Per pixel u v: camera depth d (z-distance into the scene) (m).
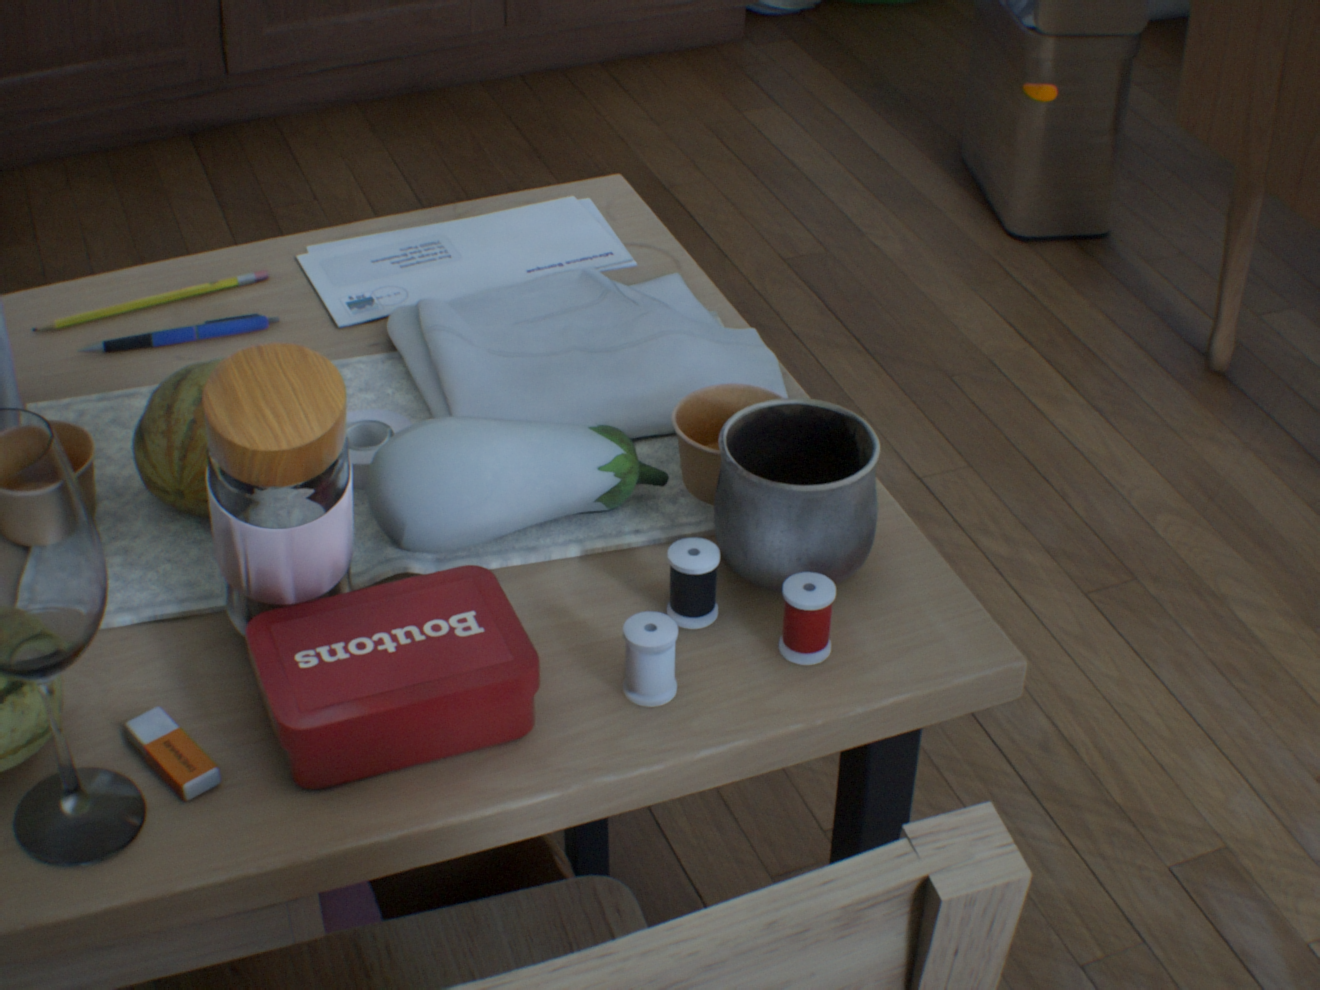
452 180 3.106
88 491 1.117
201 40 3.133
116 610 1.065
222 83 3.215
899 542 1.129
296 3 3.164
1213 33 2.351
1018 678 1.050
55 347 1.299
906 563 1.114
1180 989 1.780
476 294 1.322
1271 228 3.025
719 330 1.291
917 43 3.592
